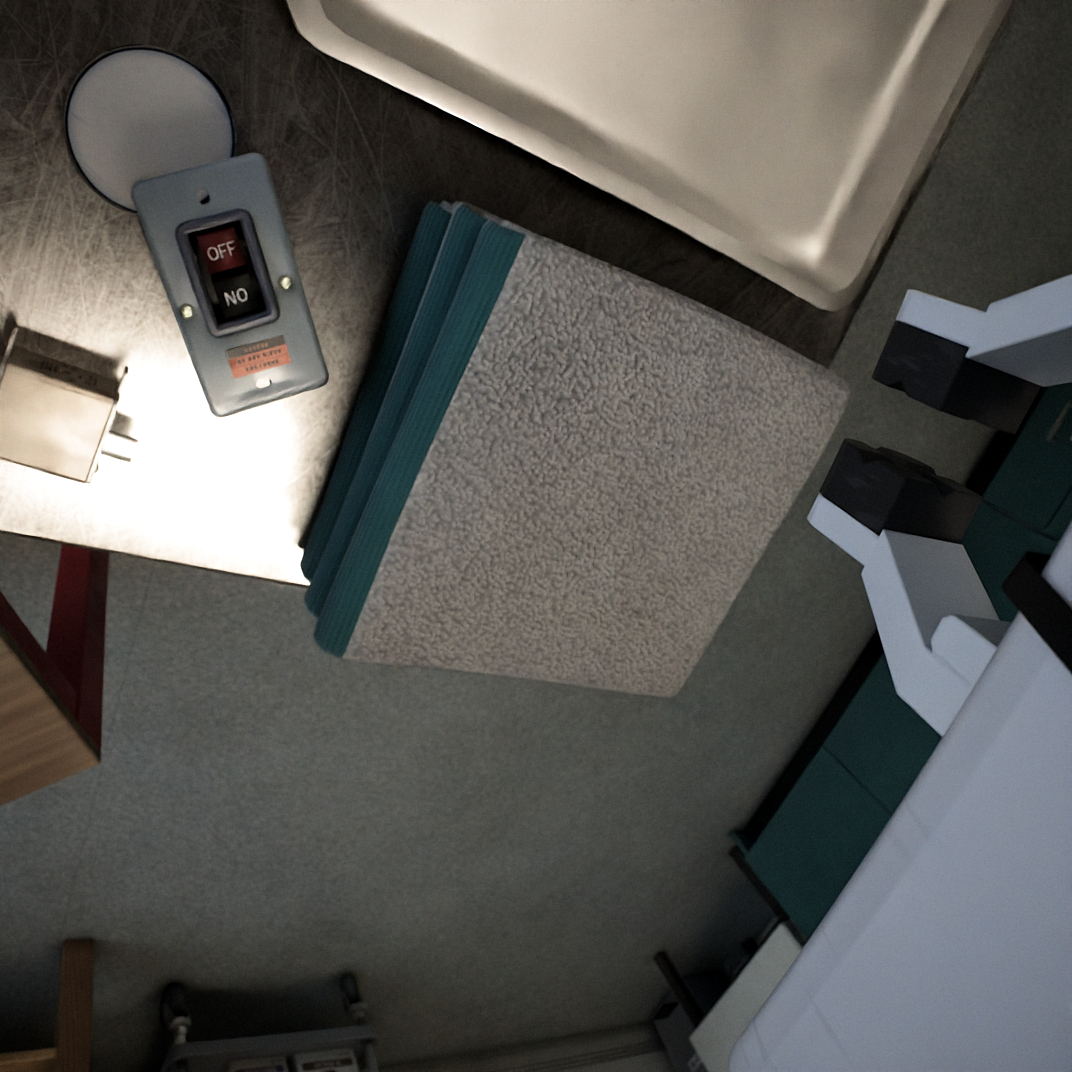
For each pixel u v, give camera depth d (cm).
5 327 34.0
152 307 36.1
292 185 36.0
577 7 36.5
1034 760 7.9
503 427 34.9
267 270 33.2
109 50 30.2
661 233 44.4
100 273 34.5
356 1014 193.7
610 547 40.6
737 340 37.7
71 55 30.2
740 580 45.7
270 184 31.8
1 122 30.4
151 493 40.3
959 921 8.4
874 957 9.3
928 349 11.0
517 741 186.7
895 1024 8.9
